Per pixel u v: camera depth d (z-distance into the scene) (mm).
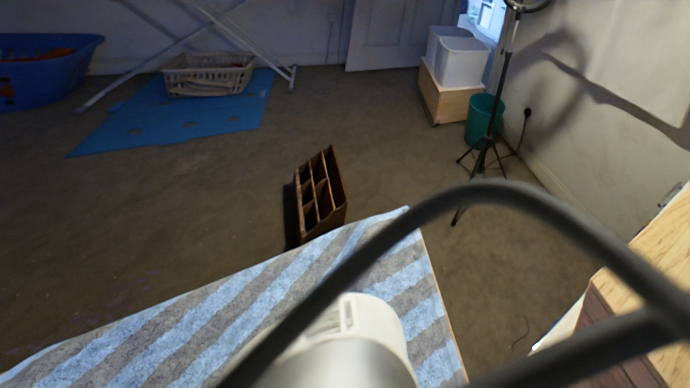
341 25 1949
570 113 1354
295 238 928
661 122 1012
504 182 58
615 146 1147
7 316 637
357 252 56
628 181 1087
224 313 259
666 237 304
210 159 1139
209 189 1021
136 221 873
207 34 1699
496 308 866
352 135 1462
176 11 1593
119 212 886
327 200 989
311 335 96
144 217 888
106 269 751
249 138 1289
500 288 922
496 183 59
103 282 726
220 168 1111
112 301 697
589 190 1223
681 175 942
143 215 893
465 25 4485
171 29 1600
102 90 1346
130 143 1123
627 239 1066
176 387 215
